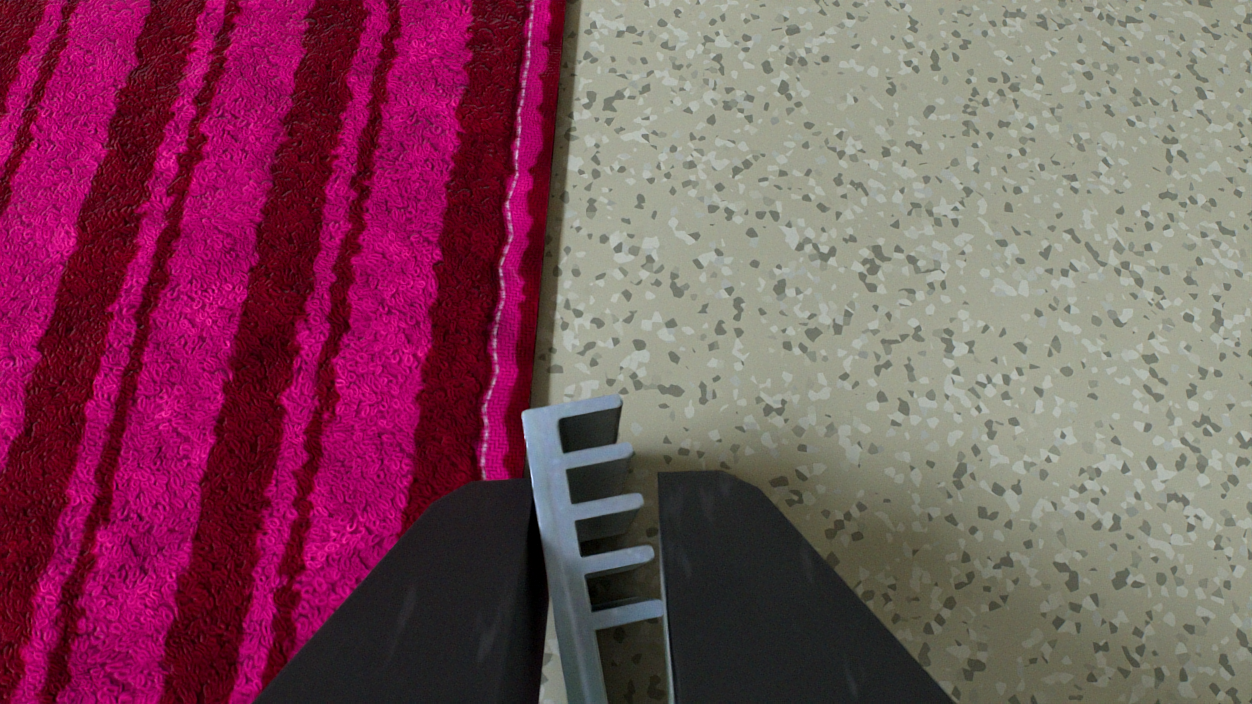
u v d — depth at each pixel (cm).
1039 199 18.3
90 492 15.0
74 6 18.8
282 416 15.6
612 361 16.6
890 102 19.0
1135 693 14.7
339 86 18.2
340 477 15.2
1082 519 15.8
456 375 16.0
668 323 16.9
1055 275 17.6
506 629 8.8
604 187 18.0
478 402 15.8
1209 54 19.9
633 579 15.2
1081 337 17.2
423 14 19.0
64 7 18.7
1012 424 16.4
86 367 15.8
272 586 14.5
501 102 18.2
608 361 16.6
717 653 8.3
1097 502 16.0
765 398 16.5
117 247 16.7
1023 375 16.8
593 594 15.0
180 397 15.6
